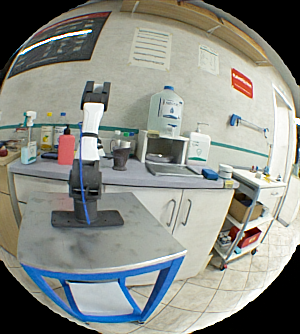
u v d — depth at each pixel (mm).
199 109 1180
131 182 669
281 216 1822
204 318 496
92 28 811
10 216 602
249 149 1385
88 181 377
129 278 846
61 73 899
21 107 877
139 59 993
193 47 1028
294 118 1564
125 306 505
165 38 968
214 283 949
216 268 1153
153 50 989
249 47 865
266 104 1318
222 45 1052
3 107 798
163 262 323
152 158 1018
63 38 775
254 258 1158
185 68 1073
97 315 429
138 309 565
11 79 733
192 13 678
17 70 721
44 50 761
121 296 578
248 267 1041
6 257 562
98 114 463
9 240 626
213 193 787
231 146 1323
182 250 344
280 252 1009
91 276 254
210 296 788
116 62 970
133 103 1077
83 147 405
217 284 926
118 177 657
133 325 494
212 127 1239
